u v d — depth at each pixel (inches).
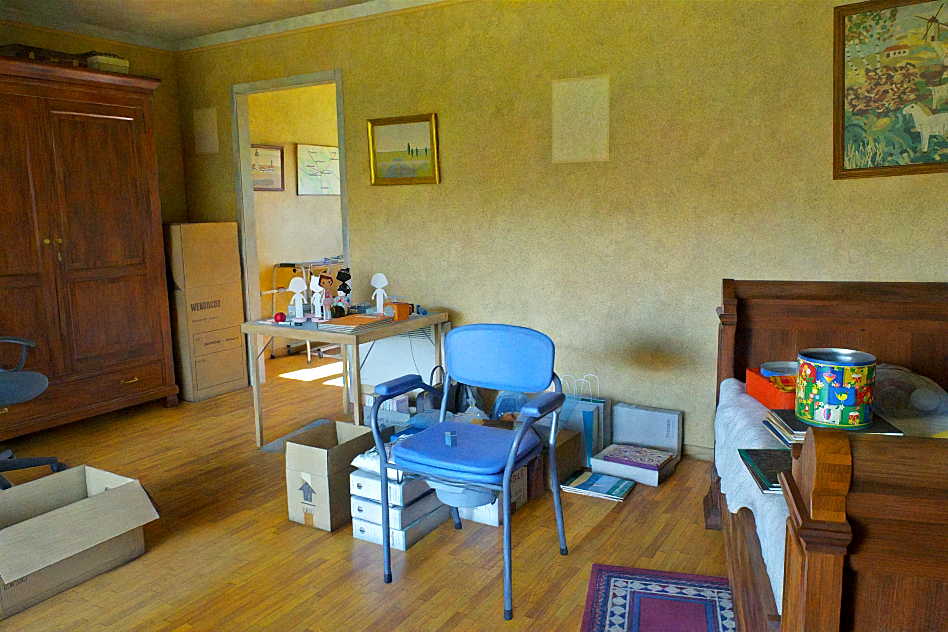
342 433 126.43
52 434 165.56
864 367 80.96
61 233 158.86
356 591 96.26
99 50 186.47
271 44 185.64
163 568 103.26
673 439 140.19
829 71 121.32
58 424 160.53
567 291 152.03
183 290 185.48
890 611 39.54
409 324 148.59
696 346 139.47
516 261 157.36
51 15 174.89
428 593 95.46
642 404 146.87
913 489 37.14
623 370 147.98
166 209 206.23
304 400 190.72
